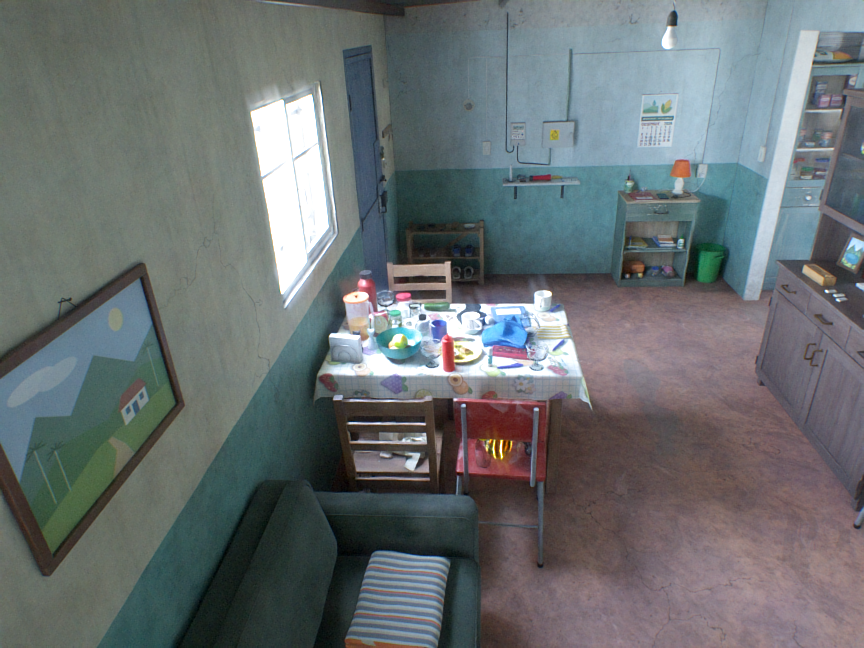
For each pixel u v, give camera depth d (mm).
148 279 1404
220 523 1830
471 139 5157
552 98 4961
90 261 1231
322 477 2959
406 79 4972
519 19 4711
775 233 4889
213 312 1780
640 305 4966
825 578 2509
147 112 1439
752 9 4569
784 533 2734
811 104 4748
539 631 2341
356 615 1894
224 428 1862
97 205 1255
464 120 5090
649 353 4250
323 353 2987
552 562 2638
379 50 4580
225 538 1863
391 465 2585
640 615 2386
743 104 4879
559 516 2882
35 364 1065
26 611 1057
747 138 4902
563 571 2592
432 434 2363
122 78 1343
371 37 4275
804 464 3147
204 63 1733
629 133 5042
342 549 2229
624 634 2315
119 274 1329
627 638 2300
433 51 4860
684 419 3537
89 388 1209
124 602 1342
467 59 4870
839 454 2923
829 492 2957
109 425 1273
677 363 4112
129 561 1363
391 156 5142
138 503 1401
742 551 2652
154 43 1471
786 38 4248
